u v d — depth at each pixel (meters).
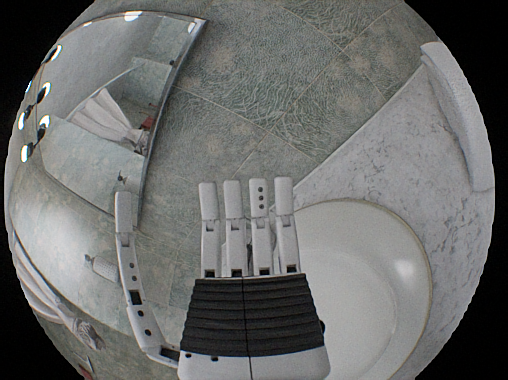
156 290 0.618
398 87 0.199
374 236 0.196
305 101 0.271
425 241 0.127
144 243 0.697
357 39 0.159
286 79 0.245
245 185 0.435
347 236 0.238
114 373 0.377
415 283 0.111
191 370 0.052
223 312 0.090
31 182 0.318
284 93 0.264
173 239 0.699
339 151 0.330
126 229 0.110
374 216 0.208
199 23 0.149
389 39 0.127
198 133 0.333
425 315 0.071
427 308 0.075
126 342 0.715
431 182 0.137
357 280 0.264
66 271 0.374
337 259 0.278
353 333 0.237
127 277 0.094
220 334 0.074
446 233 0.096
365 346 0.173
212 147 0.357
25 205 0.240
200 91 0.267
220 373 0.053
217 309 0.091
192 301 0.097
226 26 0.177
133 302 0.086
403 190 0.182
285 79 0.245
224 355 0.062
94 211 0.608
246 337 0.072
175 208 0.527
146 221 0.610
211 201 0.147
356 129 0.295
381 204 0.212
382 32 0.122
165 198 0.493
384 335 0.138
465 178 0.072
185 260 0.766
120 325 0.427
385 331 0.142
